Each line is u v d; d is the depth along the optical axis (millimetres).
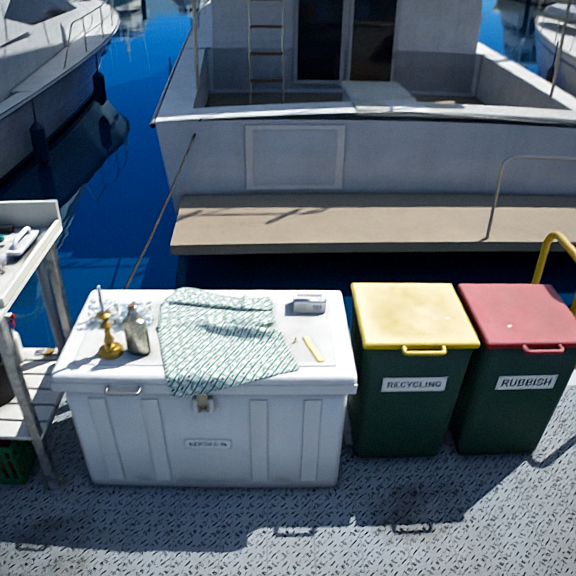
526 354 1981
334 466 2112
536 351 1907
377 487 2185
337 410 1944
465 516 2064
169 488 2160
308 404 1918
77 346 1942
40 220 2085
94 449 2040
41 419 2043
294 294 2151
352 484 2197
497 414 2162
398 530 2016
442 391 2077
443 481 2208
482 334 1988
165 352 1916
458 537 1986
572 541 1954
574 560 1898
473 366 2109
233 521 2042
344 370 1866
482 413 2156
